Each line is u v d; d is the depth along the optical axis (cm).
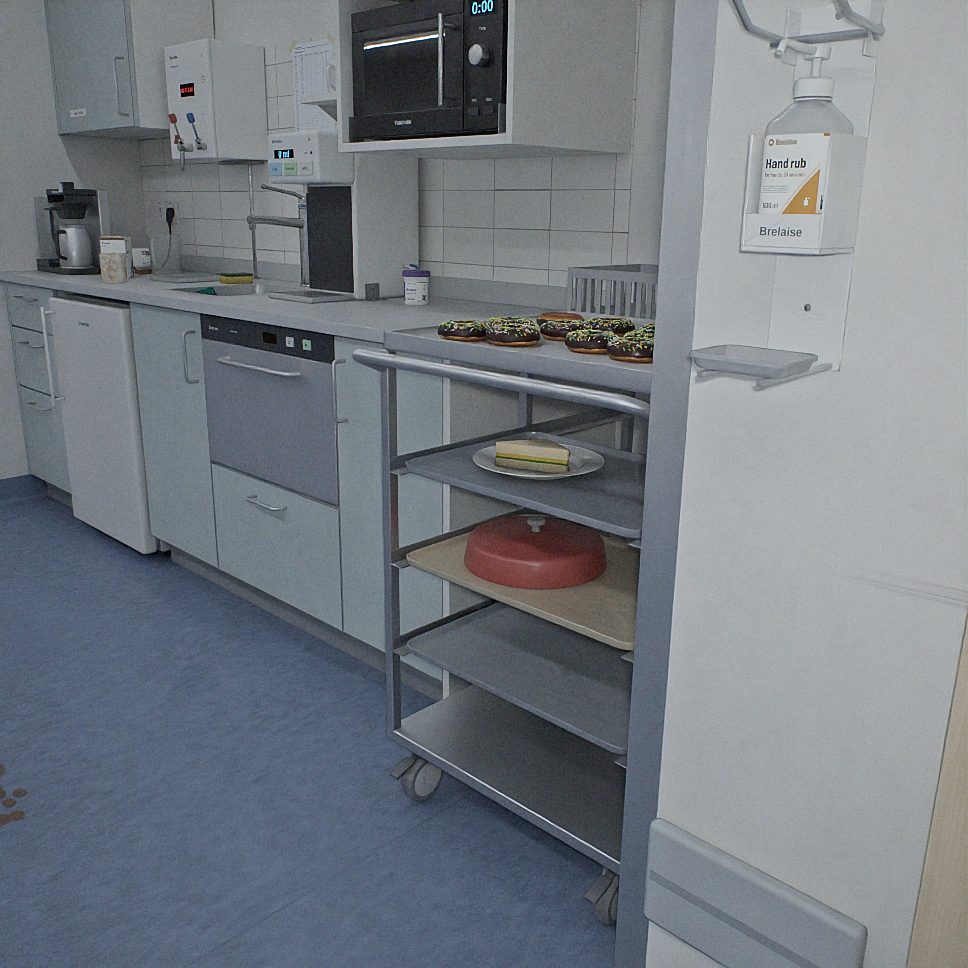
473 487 155.5
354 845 173.6
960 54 79.6
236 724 213.6
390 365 150.4
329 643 253.3
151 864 167.8
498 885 163.9
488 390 199.6
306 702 223.5
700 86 96.6
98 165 367.3
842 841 102.3
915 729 94.0
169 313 266.6
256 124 310.8
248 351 240.9
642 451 233.2
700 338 102.5
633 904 126.3
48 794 187.2
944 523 88.1
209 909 157.3
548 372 137.7
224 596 283.4
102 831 176.4
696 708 112.7
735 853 112.8
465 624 189.2
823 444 95.0
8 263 350.8
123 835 175.4
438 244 268.6
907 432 88.9
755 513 101.9
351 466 220.0
